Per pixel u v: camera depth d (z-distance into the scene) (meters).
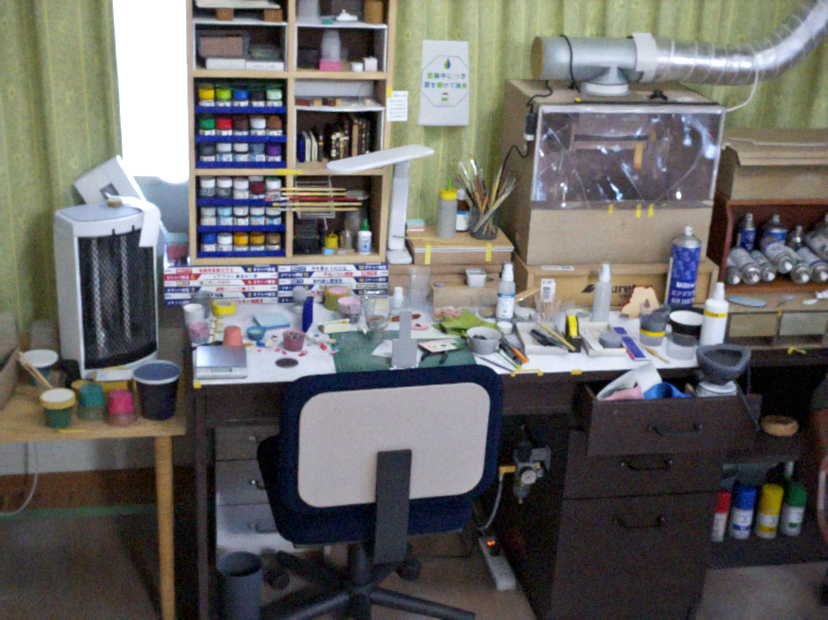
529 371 2.499
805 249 3.126
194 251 2.715
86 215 2.621
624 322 2.778
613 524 2.696
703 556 2.776
